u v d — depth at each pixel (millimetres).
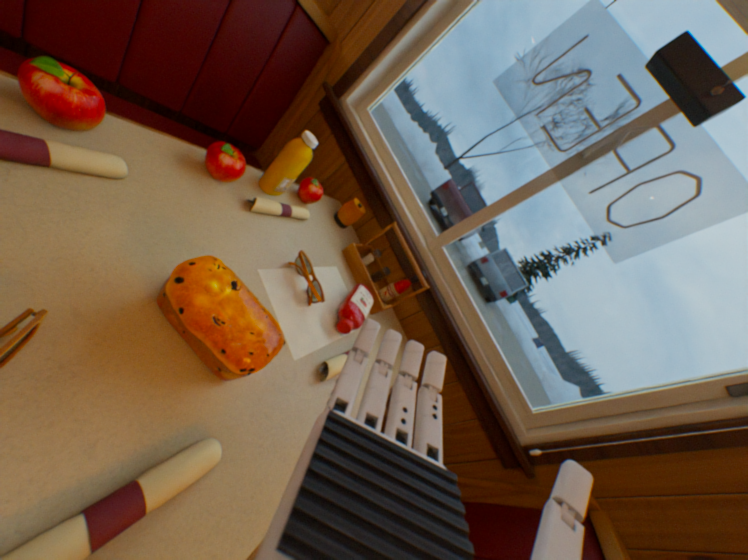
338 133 1052
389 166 1044
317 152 1133
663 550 675
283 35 906
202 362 367
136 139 449
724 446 596
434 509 103
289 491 95
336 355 601
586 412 759
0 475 209
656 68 534
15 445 221
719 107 482
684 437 627
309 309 600
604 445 705
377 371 174
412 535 91
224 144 521
